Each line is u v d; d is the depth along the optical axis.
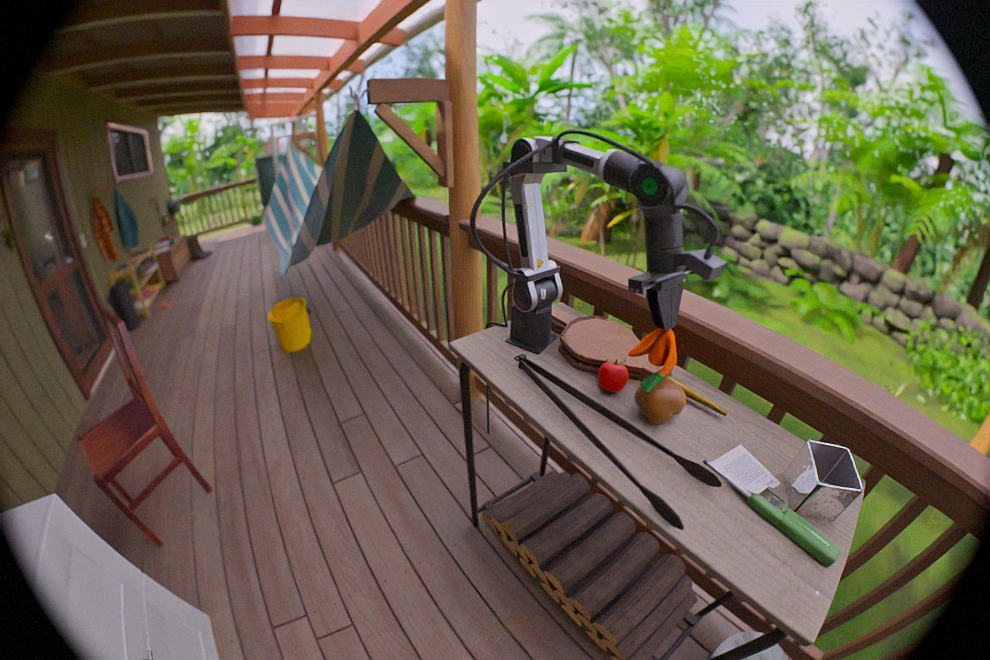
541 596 0.970
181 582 0.813
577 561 0.842
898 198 2.243
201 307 2.849
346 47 1.952
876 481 0.400
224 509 1.149
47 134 1.086
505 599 0.965
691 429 0.558
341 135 1.096
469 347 0.792
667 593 0.761
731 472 0.466
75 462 1.104
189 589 0.801
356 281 3.249
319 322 2.568
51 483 0.889
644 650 0.657
